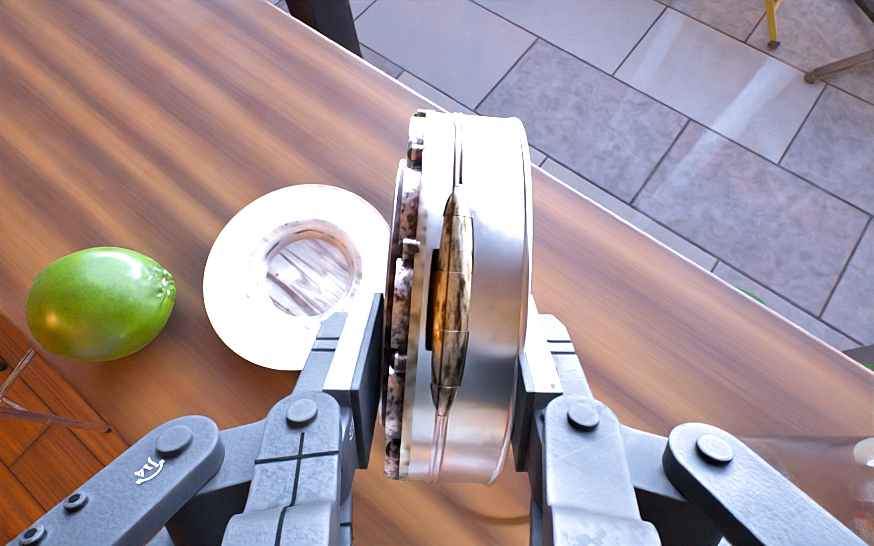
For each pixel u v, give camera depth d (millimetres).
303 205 288
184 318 280
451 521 239
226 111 332
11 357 1300
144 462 66
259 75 342
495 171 96
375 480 247
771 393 256
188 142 324
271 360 255
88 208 308
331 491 62
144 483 63
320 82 338
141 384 268
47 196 312
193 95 338
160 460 67
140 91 340
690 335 268
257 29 357
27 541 55
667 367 262
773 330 268
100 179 316
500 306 89
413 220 92
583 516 54
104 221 305
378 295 109
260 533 52
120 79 345
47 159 322
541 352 90
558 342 100
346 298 270
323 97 334
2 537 1146
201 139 324
